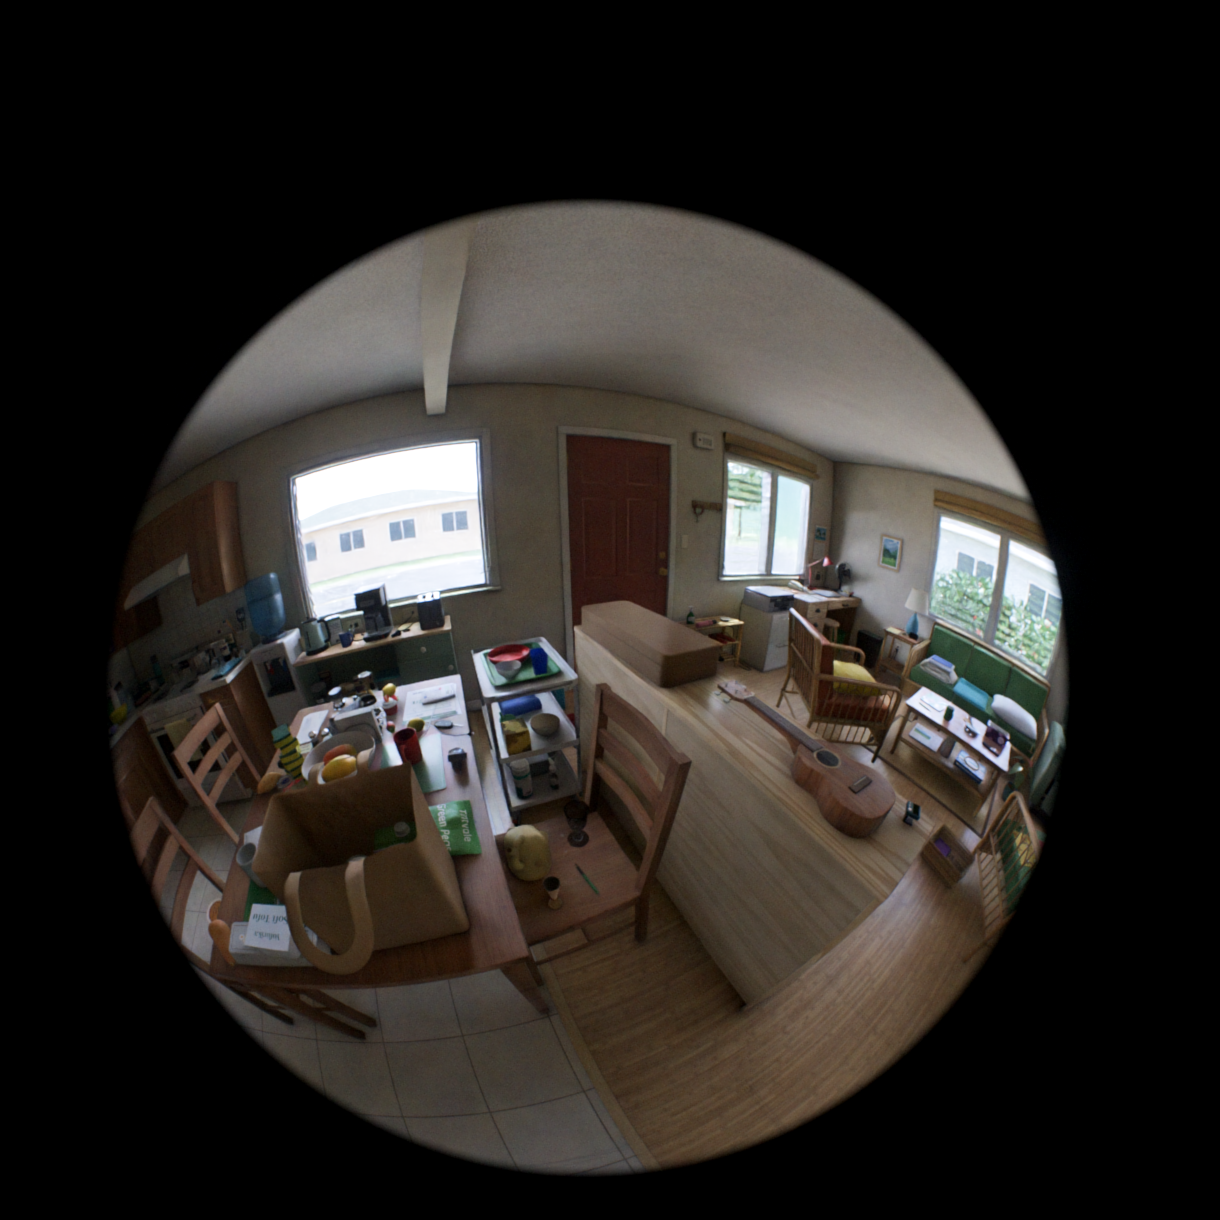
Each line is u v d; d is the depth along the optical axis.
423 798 0.581
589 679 1.636
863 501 2.937
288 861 0.428
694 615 3.043
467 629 2.453
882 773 1.821
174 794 1.218
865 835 0.515
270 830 0.406
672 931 1.176
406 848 0.416
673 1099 0.544
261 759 1.589
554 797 1.692
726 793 0.838
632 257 0.523
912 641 2.537
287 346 0.530
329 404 1.301
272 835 0.407
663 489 2.550
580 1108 0.537
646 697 1.154
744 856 0.794
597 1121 0.487
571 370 1.643
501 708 1.864
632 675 1.209
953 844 1.079
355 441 1.555
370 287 0.442
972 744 1.283
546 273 0.623
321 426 1.386
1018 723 1.259
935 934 0.757
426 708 1.306
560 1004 0.915
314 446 1.432
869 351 0.676
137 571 0.781
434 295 0.497
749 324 0.861
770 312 0.710
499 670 1.450
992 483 1.155
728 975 0.894
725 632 3.309
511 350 1.284
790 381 1.364
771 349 1.041
